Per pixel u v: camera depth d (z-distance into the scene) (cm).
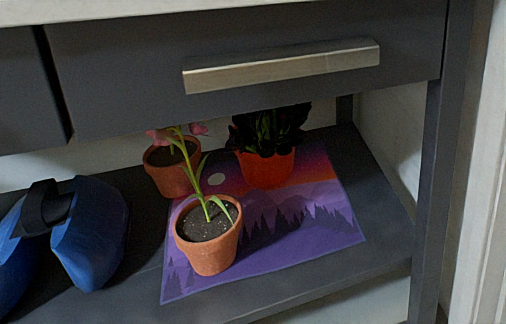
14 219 62.5
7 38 32.9
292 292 63.2
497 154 56.2
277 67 39.3
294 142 79.2
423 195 62.3
